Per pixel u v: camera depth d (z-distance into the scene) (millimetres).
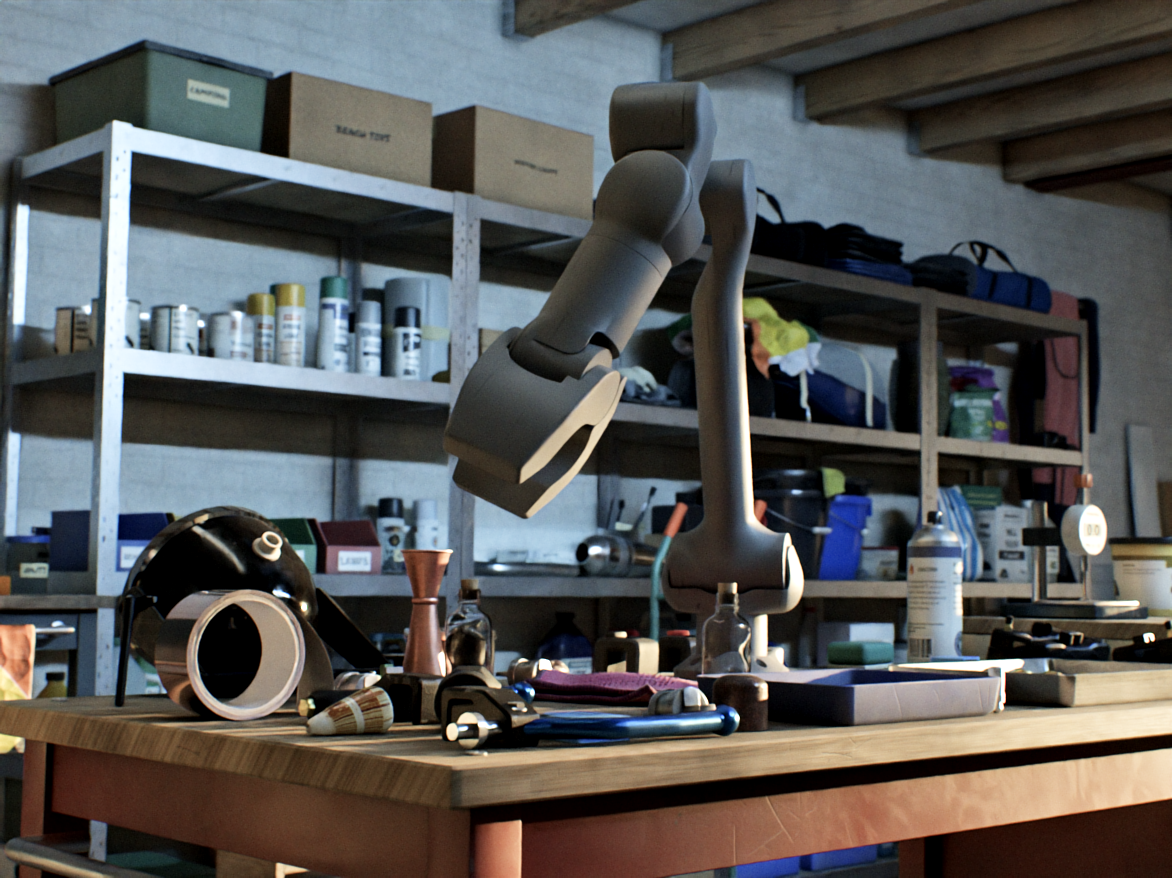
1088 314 6443
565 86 4908
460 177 4153
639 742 1090
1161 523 6962
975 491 5884
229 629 1409
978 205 6285
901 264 5414
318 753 1031
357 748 1031
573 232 4271
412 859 1016
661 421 4447
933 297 5282
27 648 3058
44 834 1283
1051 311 6257
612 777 1021
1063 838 2001
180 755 1145
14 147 3771
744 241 1498
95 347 3499
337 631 1519
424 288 4285
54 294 3816
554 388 1179
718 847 1115
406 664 1475
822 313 5557
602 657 1778
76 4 3889
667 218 1221
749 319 4775
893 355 5889
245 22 4192
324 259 4312
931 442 5235
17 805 3695
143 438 3945
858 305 5452
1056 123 5597
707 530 1587
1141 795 1476
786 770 1127
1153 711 1448
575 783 1000
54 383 3789
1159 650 1752
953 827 1290
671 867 1085
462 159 4152
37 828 1351
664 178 1230
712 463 1563
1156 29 4669
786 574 1580
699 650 1593
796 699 1245
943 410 5369
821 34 4730
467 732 1026
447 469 4543
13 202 3740
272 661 1274
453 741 1082
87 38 3903
